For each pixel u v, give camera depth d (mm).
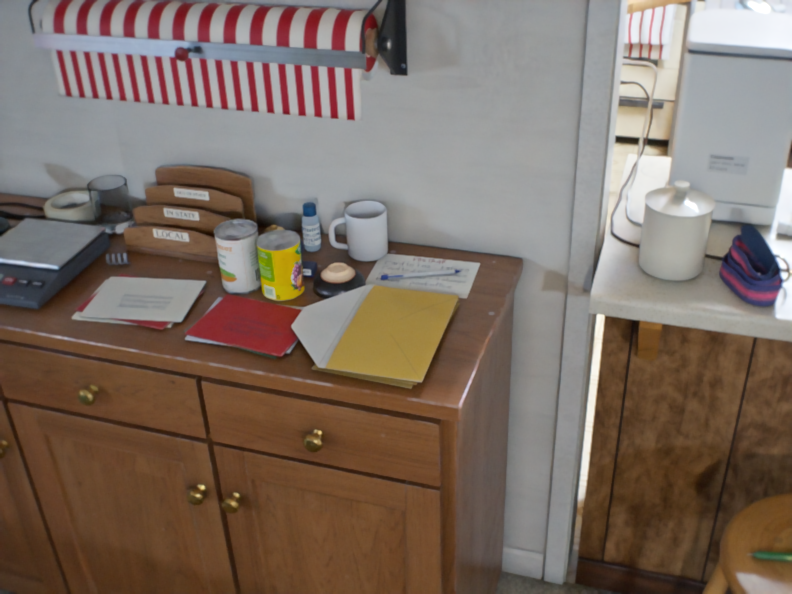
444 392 1352
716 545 1939
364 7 1548
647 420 1826
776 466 1787
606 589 2091
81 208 1822
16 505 1839
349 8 1557
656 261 1494
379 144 1676
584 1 1431
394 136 1658
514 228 1680
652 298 1459
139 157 1861
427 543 1514
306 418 1449
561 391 1825
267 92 1542
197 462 1589
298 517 1583
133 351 1473
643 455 1874
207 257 1708
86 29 1584
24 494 1809
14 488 1809
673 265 1483
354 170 1721
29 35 1789
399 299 1544
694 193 1484
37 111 1881
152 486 1666
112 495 1719
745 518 1439
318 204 1786
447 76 1567
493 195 1658
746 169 1604
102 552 1831
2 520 1887
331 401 1427
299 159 1746
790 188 1797
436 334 1457
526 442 1936
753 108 1547
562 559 2068
